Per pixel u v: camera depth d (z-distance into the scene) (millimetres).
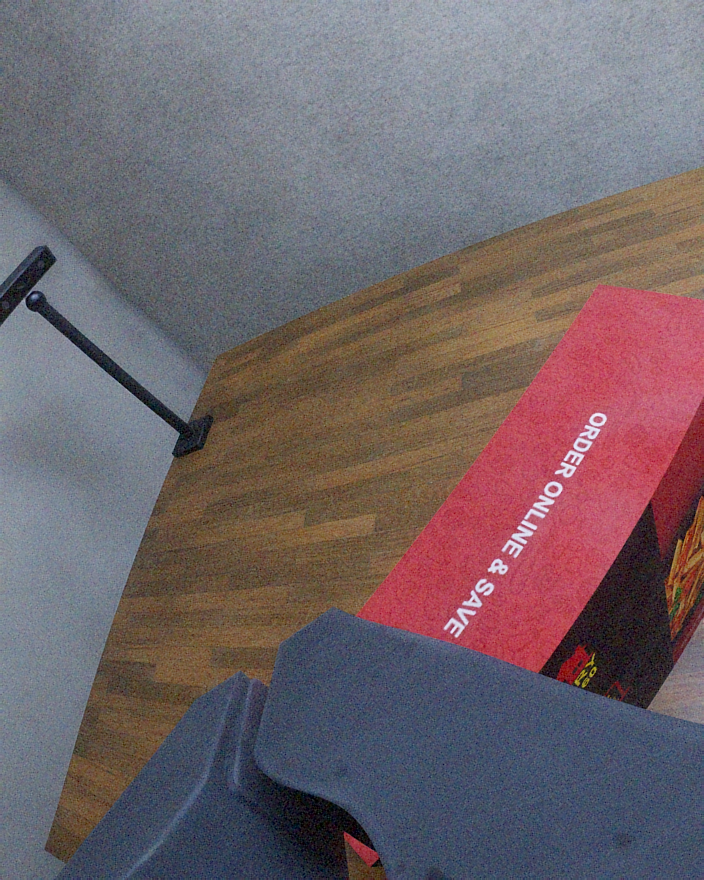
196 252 996
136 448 1043
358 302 739
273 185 862
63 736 733
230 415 749
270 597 492
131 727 485
